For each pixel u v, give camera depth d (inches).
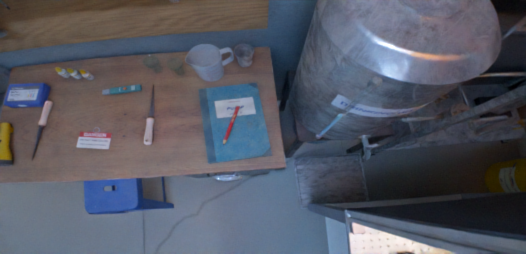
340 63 24.52
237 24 38.82
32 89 39.94
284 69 55.56
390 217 22.37
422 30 21.09
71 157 38.49
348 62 23.57
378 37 21.25
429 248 32.75
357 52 22.38
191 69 43.31
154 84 42.40
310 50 29.01
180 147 39.20
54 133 39.63
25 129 39.77
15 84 40.23
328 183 66.22
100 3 31.68
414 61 21.12
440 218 18.14
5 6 27.24
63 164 38.13
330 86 29.22
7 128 38.23
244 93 41.21
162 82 42.52
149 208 52.54
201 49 45.58
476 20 21.67
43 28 34.85
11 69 43.24
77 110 40.87
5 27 33.22
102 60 43.75
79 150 38.85
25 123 40.08
